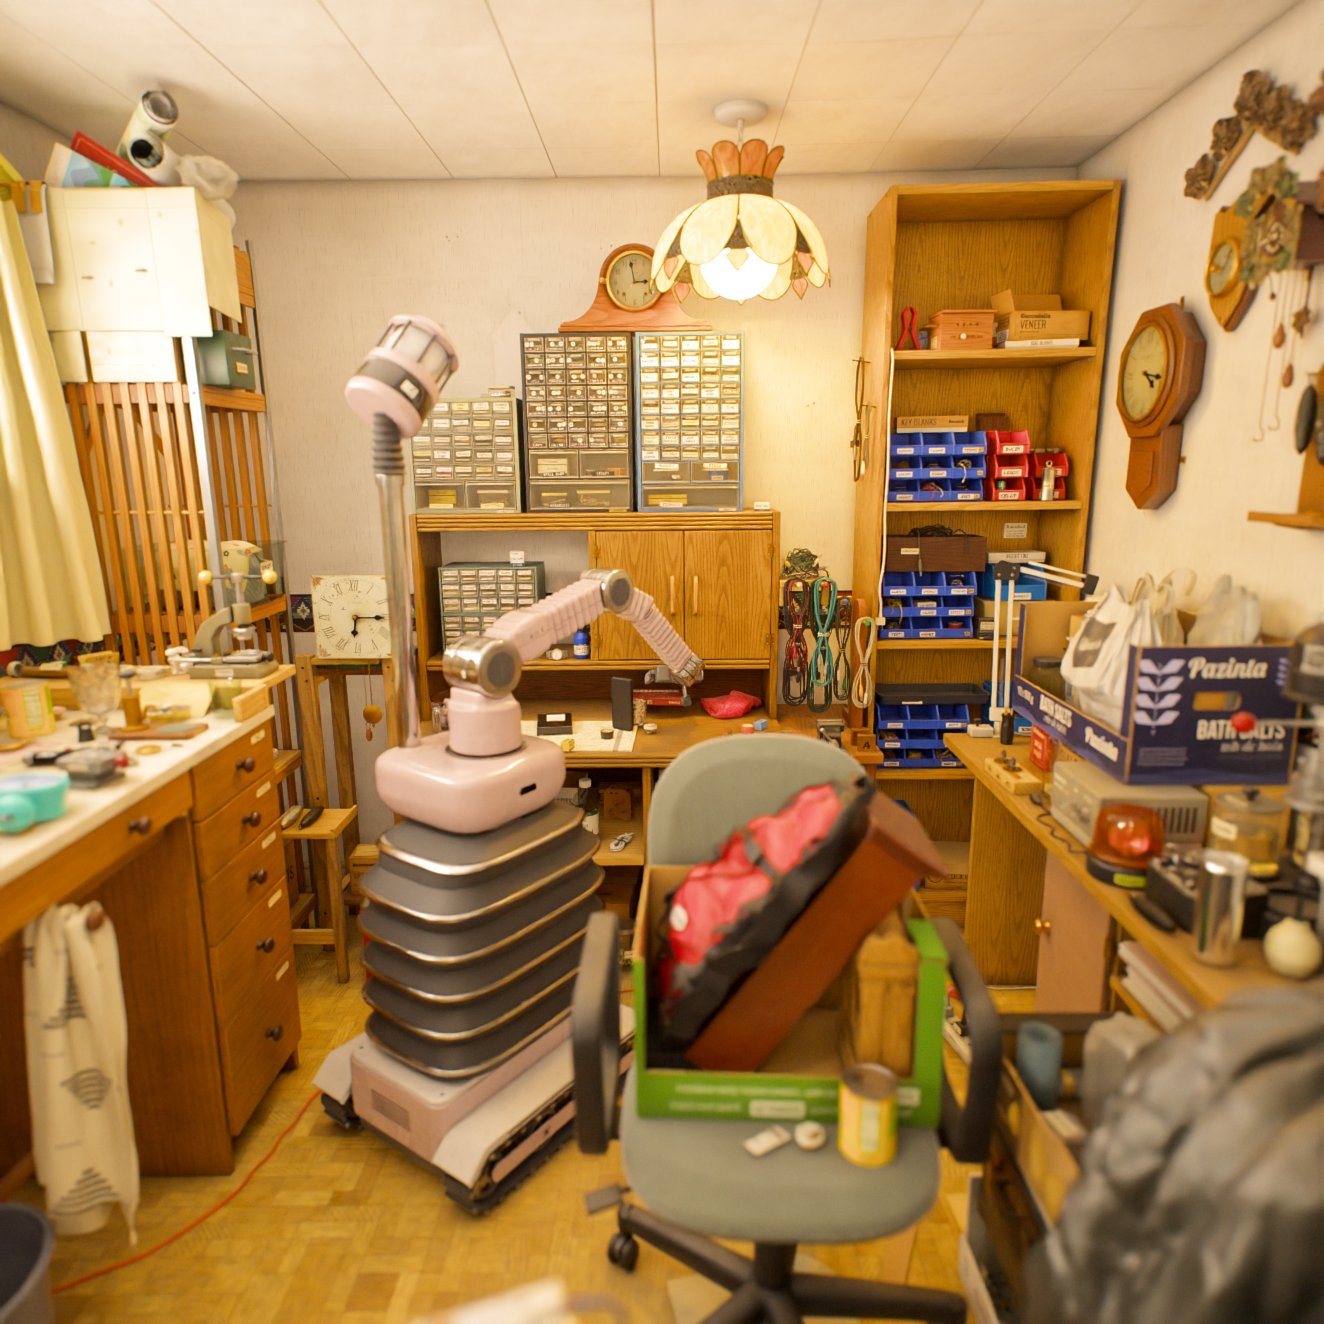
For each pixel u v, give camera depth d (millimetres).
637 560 2643
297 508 2922
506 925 1839
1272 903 1423
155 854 1749
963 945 1383
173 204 2071
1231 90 1955
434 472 2623
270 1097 2132
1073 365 2611
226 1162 1895
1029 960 2535
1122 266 2410
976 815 2446
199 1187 1874
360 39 1831
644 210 2716
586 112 2205
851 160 2569
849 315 2771
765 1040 1366
